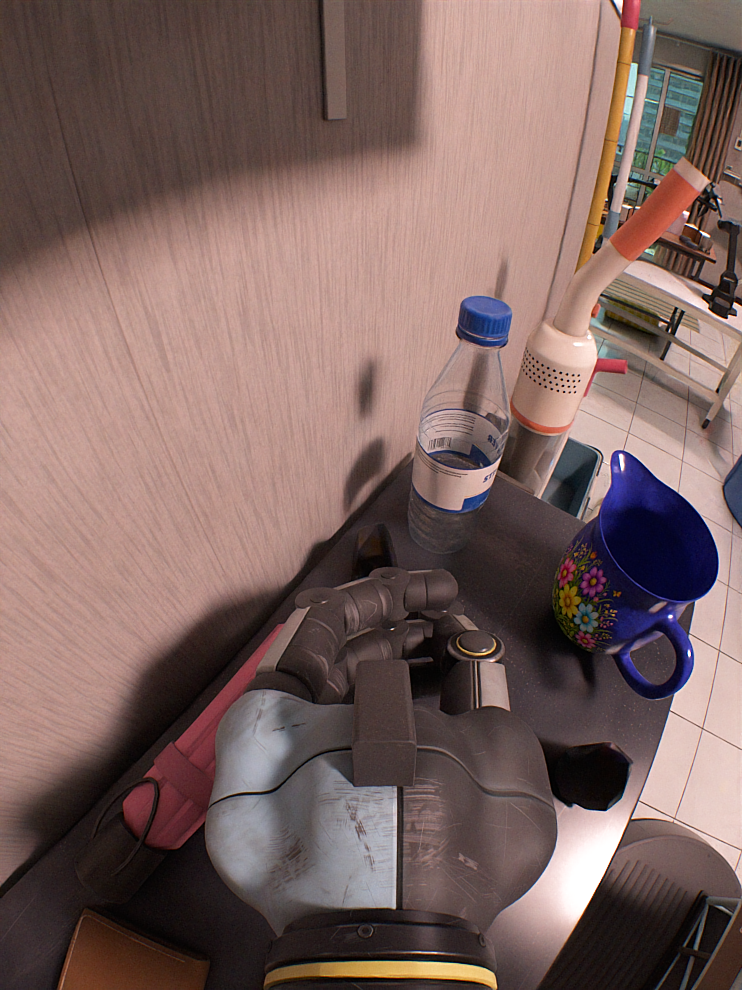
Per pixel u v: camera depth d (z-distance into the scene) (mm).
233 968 172
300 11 120
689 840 565
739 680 1027
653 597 212
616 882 544
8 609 157
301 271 218
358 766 88
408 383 403
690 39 1738
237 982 165
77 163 102
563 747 264
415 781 90
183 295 168
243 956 178
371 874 78
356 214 228
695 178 241
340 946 63
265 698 122
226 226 166
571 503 1526
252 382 231
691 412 1915
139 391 173
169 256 152
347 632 197
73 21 69
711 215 2743
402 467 498
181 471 217
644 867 551
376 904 74
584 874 202
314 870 83
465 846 87
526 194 434
